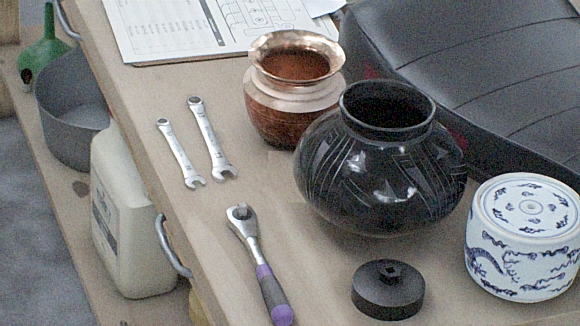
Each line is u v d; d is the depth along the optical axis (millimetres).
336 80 2062
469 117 2042
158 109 2142
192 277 2052
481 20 2176
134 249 2792
